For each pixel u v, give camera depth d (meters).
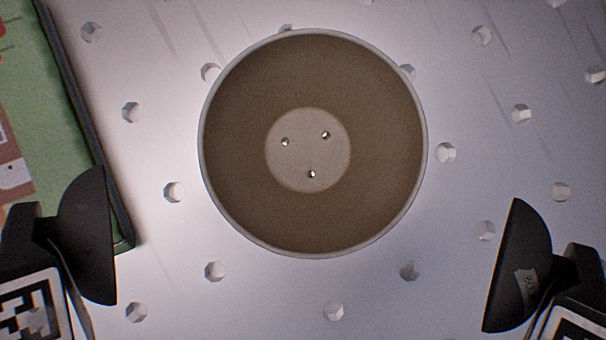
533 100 0.261
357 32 0.258
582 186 0.261
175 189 0.267
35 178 0.228
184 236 0.255
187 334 0.255
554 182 0.261
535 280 0.109
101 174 0.115
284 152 0.252
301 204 0.241
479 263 0.260
